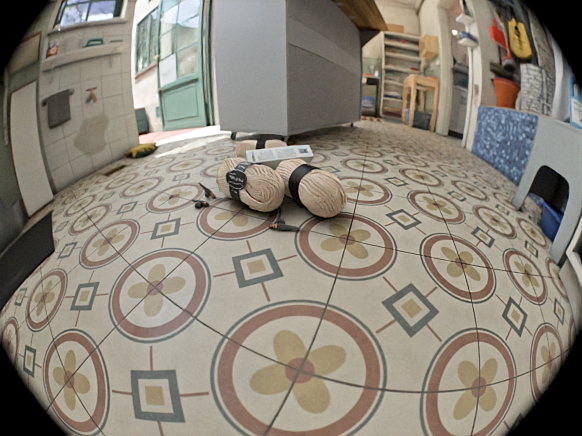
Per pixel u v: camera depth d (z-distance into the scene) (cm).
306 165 33.7
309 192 29.7
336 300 19.7
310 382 12.1
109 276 20.2
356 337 15.6
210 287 21.2
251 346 15.2
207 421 8.1
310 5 57.9
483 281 17.7
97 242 26.4
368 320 17.1
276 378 12.5
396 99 292.1
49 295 12.6
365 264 24.2
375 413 8.5
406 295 19.1
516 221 28.9
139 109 209.7
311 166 33.3
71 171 62.5
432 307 16.9
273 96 70.8
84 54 38.1
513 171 58.4
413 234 28.9
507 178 64.3
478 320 13.1
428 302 17.6
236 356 14.2
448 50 135.3
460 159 83.7
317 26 68.1
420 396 8.6
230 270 23.8
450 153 94.8
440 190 44.5
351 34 99.2
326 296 20.3
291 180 33.6
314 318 17.9
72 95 47.3
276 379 12.4
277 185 32.8
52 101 33.1
